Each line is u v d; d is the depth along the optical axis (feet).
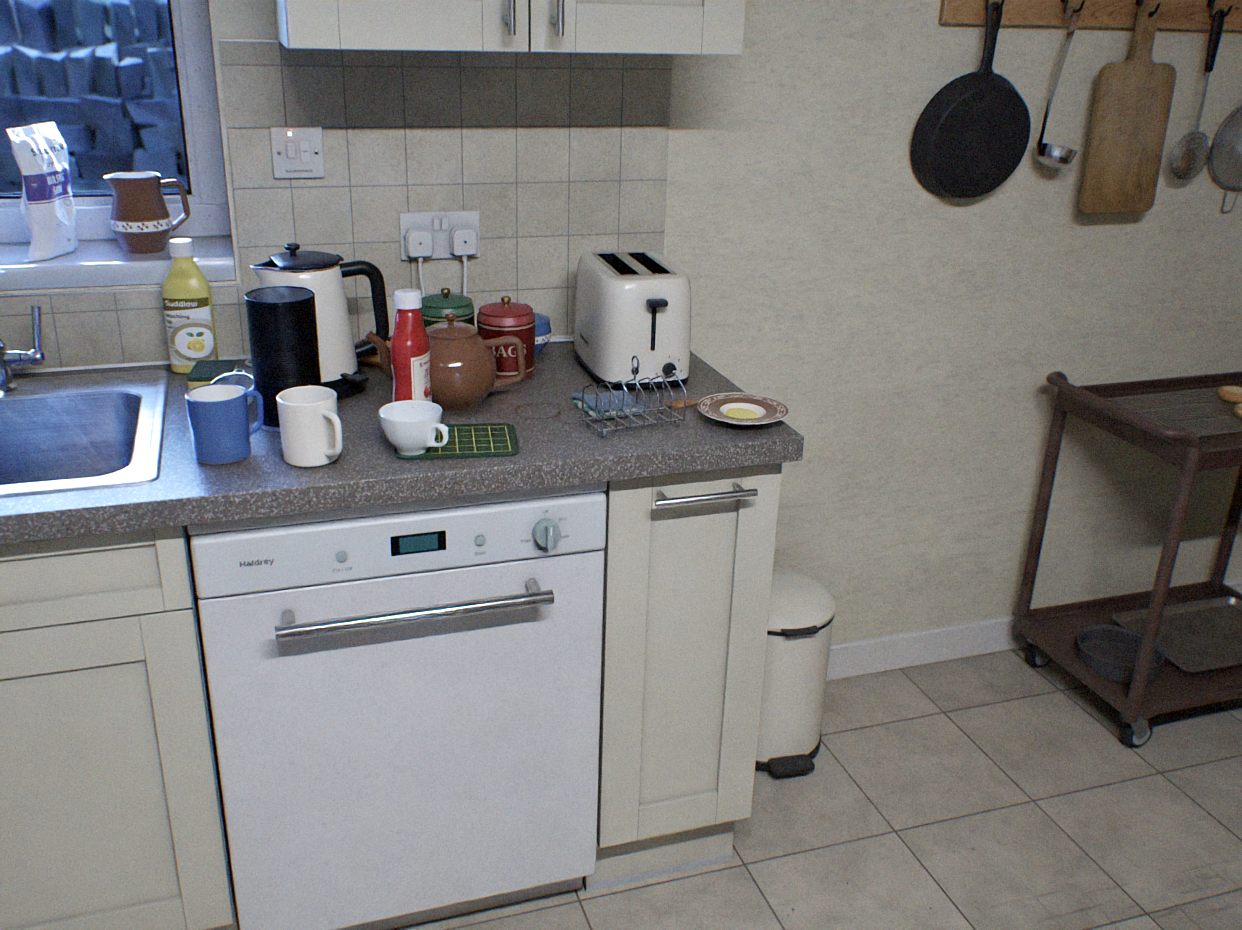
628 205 7.137
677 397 6.300
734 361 7.826
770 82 7.167
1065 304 8.538
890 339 8.162
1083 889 7.047
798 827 7.501
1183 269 8.771
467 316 6.549
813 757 8.163
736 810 6.774
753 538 6.078
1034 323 8.513
